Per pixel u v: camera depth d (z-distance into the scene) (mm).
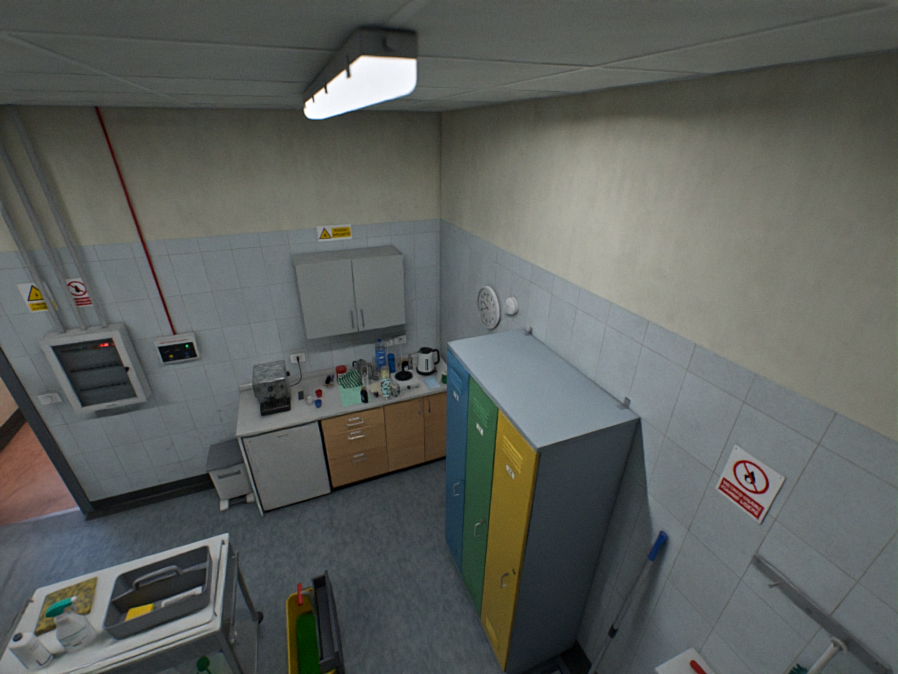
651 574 1720
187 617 1756
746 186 1123
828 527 1071
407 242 3331
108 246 2608
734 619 1381
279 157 2741
